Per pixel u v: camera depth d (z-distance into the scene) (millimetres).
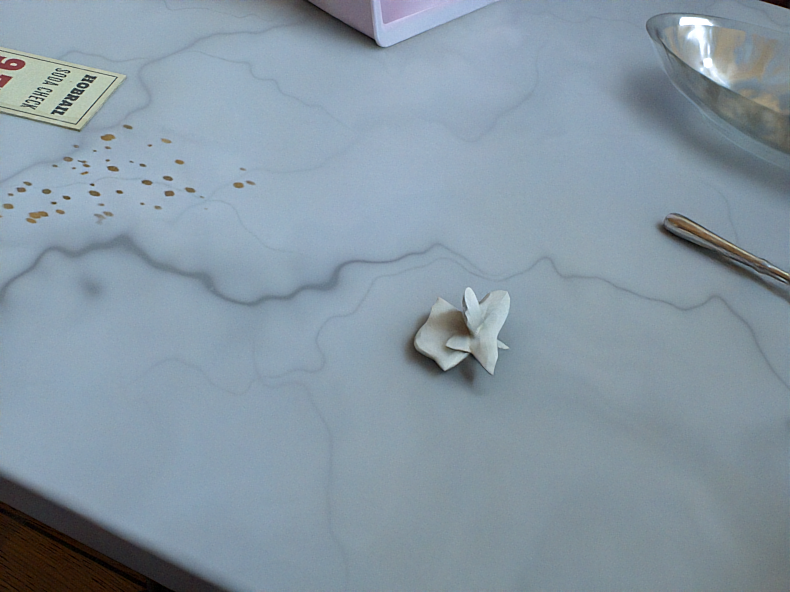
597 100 709
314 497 465
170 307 539
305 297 553
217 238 579
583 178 646
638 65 745
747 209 638
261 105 672
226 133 648
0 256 555
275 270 565
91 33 715
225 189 610
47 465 465
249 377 511
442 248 589
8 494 470
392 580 439
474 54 737
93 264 557
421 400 509
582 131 681
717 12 810
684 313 568
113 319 530
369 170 634
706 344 553
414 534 456
